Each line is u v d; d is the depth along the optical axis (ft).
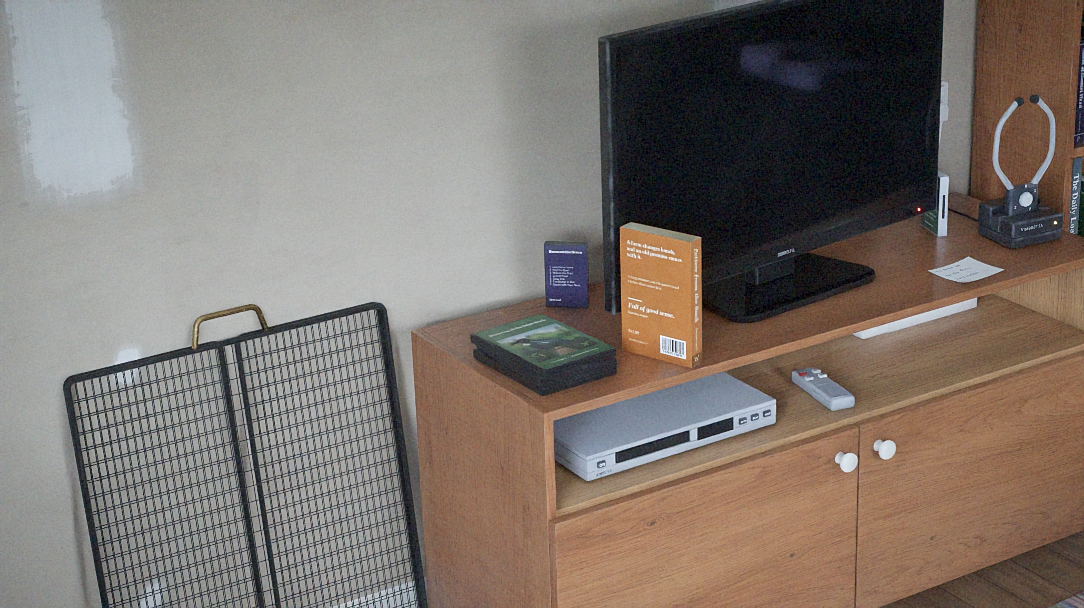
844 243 11.780
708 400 10.703
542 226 11.245
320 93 10.277
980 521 11.518
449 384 10.500
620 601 10.239
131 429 10.262
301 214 10.421
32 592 10.233
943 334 11.847
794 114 10.768
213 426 10.363
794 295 10.910
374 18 10.316
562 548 9.935
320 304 10.636
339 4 10.188
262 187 10.257
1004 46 12.325
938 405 11.057
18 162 9.541
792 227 10.991
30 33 9.391
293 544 10.691
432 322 11.042
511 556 10.328
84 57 9.563
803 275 11.187
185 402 10.267
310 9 10.111
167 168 9.952
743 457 10.491
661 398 10.747
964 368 11.376
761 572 10.710
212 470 10.395
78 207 9.765
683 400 10.714
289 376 10.663
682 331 10.121
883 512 11.072
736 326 10.651
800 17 10.603
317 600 11.173
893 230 11.960
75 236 9.800
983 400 11.237
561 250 10.868
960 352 11.590
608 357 10.068
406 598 11.444
